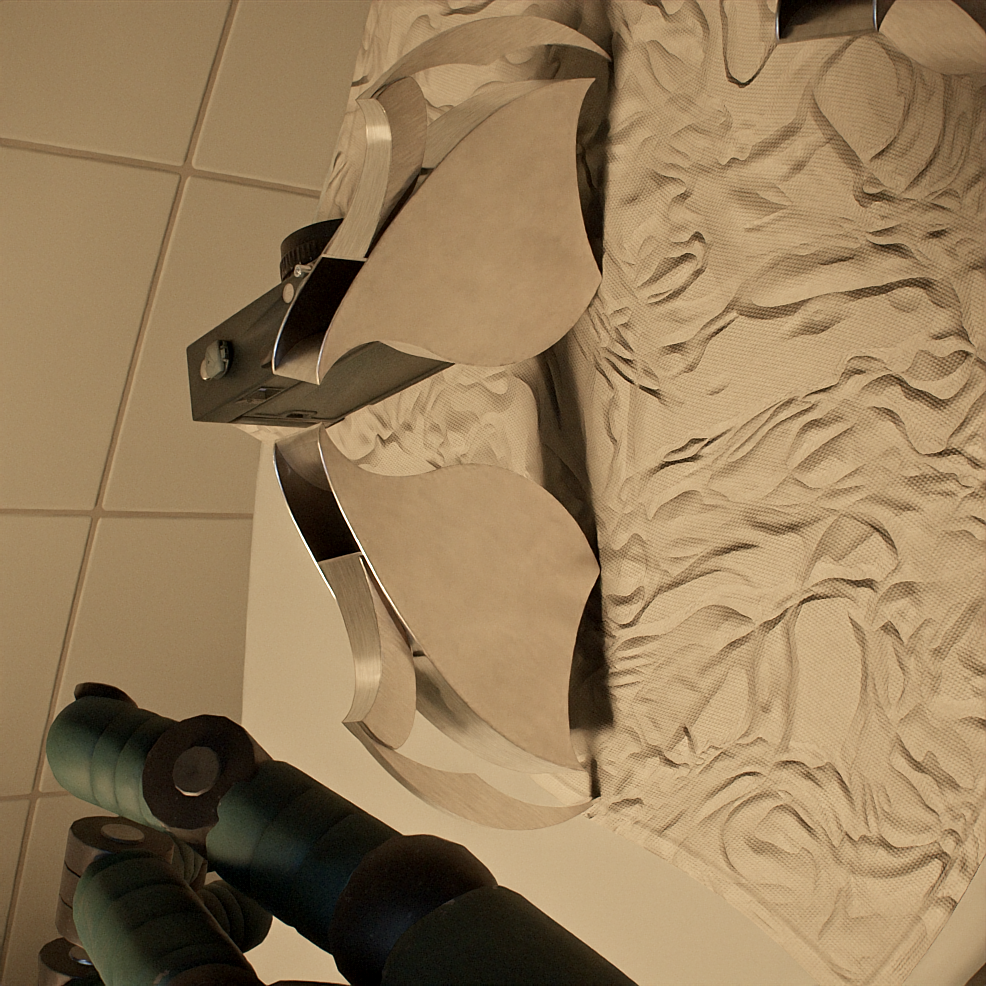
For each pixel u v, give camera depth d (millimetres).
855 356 399
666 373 454
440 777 429
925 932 374
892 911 383
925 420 380
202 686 883
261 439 639
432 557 428
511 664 441
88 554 783
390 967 156
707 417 441
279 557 628
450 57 430
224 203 729
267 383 522
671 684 450
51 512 755
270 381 520
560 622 458
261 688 638
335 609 594
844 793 397
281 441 425
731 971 428
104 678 832
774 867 415
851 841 395
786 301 418
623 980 154
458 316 440
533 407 502
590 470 480
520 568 451
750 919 422
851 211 400
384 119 417
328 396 552
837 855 398
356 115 589
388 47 573
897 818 383
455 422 535
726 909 431
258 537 642
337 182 598
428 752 545
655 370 458
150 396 759
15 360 699
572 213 463
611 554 472
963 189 371
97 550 786
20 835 850
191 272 737
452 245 433
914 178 383
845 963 394
